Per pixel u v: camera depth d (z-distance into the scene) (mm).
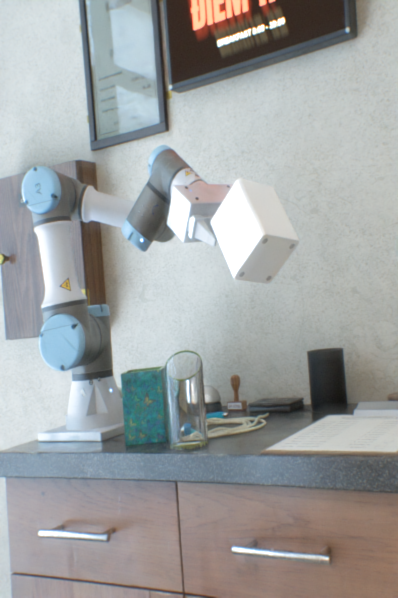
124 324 1931
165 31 1772
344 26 1537
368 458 1086
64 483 1439
